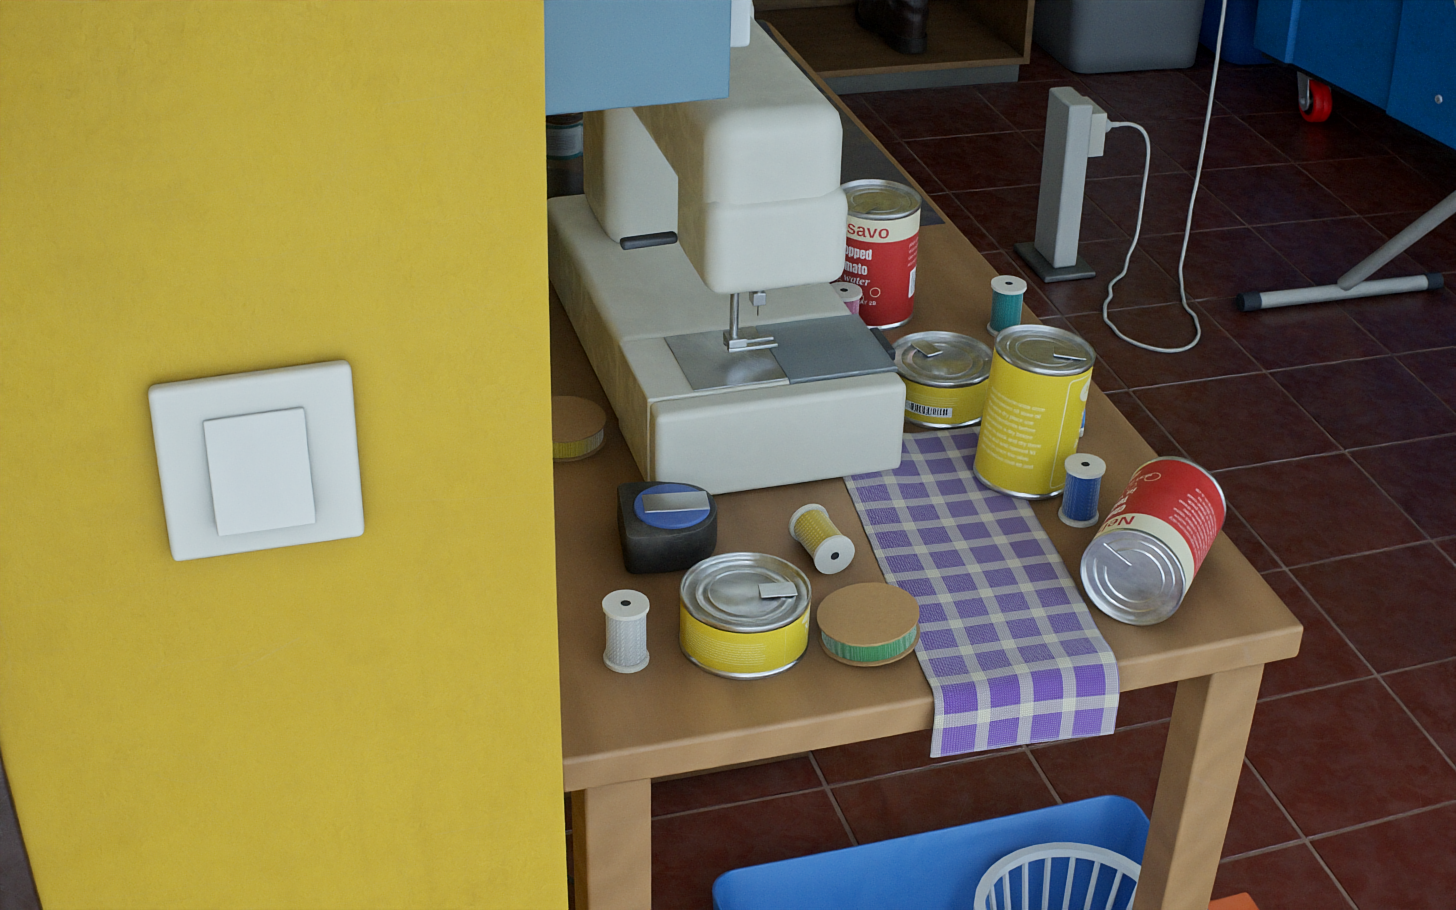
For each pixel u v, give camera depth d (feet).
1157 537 4.368
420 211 2.492
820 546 4.585
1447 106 12.197
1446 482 9.741
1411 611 8.802
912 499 4.900
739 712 4.206
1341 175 12.971
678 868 7.356
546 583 2.841
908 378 5.151
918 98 13.794
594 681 4.282
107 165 2.336
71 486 2.542
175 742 2.798
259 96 2.350
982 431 4.921
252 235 2.441
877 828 7.565
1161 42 14.344
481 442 2.691
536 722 2.966
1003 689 4.288
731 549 4.712
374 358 2.580
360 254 2.498
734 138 4.471
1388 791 7.752
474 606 2.826
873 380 4.893
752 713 4.204
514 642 2.878
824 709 4.221
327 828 2.958
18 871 2.820
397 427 2.642
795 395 4.825
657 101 3.552
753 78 4.655
